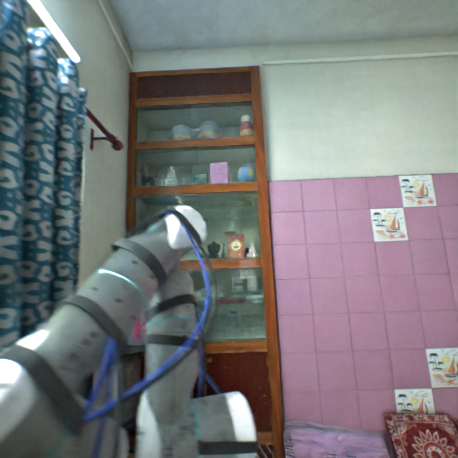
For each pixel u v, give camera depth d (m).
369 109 1.590
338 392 1.307
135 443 1.270
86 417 0.284
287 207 1.470
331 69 1.641
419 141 1.548
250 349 1.330
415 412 1.284
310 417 1.291
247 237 1.762
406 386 1.305
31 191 0.607
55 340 0.298
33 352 0.274
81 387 0.979
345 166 1.533
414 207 1.455
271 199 1.480
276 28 1.567
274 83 1.633
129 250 0.427
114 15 1.426
